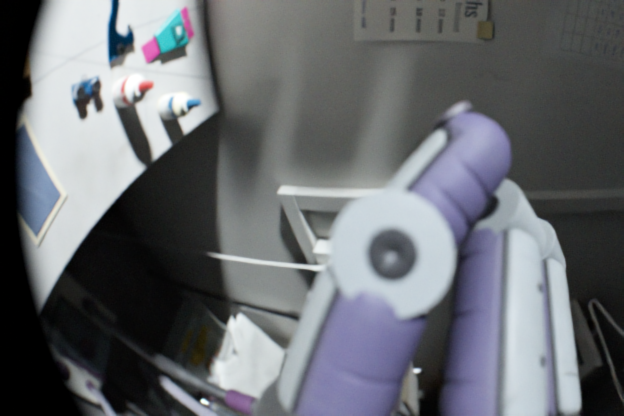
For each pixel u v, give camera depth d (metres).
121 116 0.094
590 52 0.399
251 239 0.467
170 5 0.136
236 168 0.372
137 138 0.125
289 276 0.551
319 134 0.386
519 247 0.053
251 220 0.440
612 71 0.425
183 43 0.179
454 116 0.051
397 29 0.331
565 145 0.487
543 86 0.421
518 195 0.060
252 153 0.368
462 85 0.397
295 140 0.380
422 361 0.936
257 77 0.307
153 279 0.397
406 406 0.591
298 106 0.353
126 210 0.295
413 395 0.654
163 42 0.140
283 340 0.759
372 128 0.403
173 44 0.160
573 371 0.052
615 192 0.557
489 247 0.053
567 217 0.588
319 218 0.473
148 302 0.335
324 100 0.360
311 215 0.465
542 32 0.374
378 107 0.387
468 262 0.052
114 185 0.086
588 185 0.549
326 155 0.408
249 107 0.327
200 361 0.385
